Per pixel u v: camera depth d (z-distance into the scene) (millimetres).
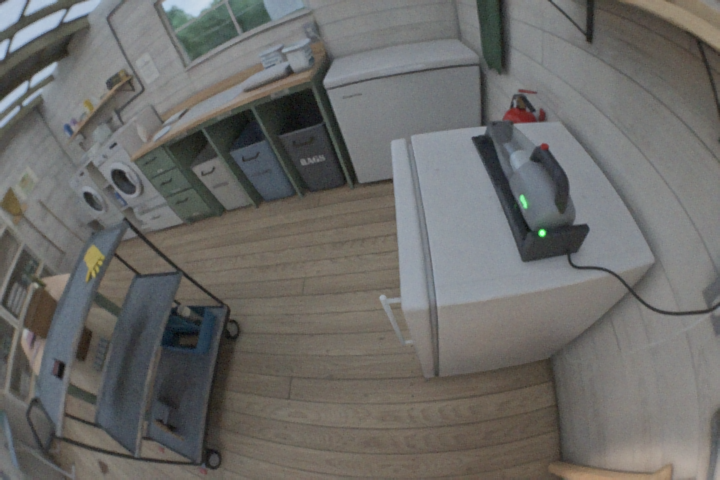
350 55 1652
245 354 1384
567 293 430
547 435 776
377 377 1166
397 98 1447
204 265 1936
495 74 1181
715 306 125
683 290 266
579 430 612
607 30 321
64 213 2114
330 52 1712
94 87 1534
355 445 979
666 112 252
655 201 351
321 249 1734
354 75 1338
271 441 1045
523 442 797
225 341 1465
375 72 1321
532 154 434
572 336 704
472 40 1339
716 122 124
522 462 740
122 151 1625
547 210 388
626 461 297
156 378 1155
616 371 483
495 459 790
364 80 1386
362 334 1320
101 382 779
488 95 1397
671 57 174
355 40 1638
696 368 182
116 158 1671
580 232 378
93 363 941
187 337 1252
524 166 451
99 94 1507
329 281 1568
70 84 1372
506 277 446
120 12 1048
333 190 2074
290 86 1347
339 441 1003
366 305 1418
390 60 1359
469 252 498
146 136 1701
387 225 1723
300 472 924
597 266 397
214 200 2211
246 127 2025
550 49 610
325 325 1399
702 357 173
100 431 1087
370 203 1883
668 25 136
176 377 1157
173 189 1972
